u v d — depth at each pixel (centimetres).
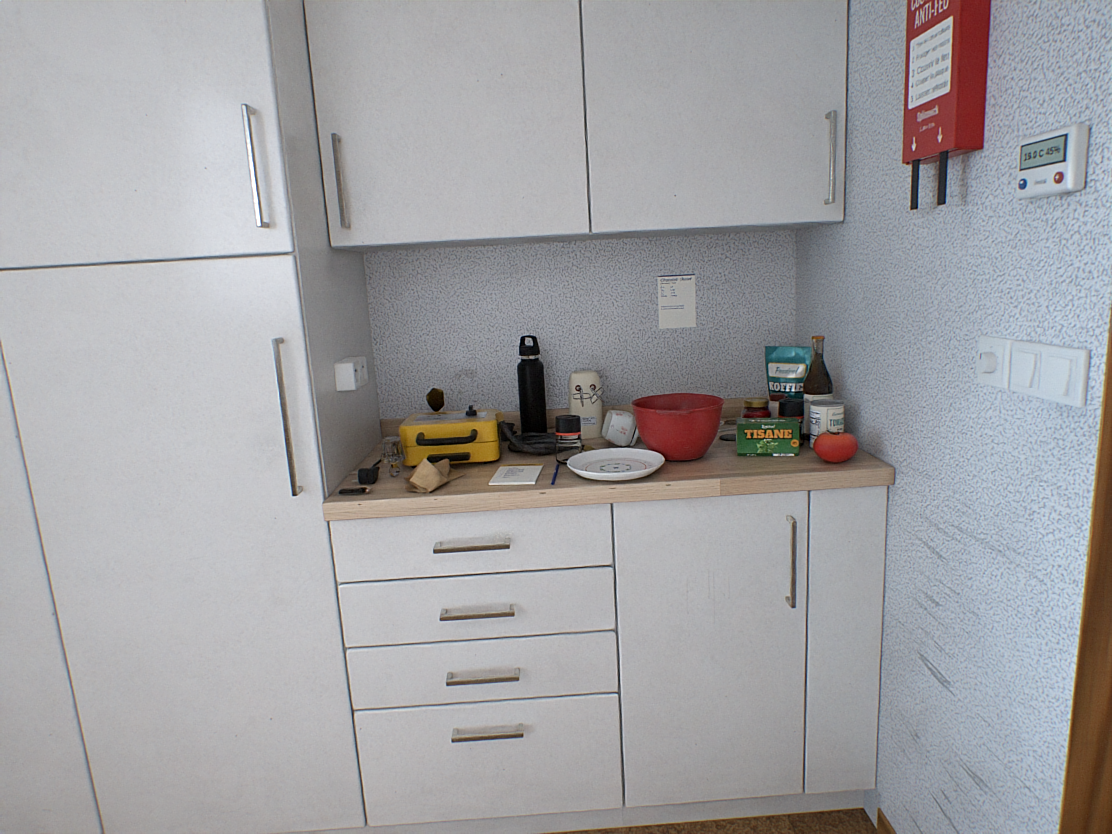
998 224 113.1
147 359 143.1
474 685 160.0
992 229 114.7
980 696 125.4
